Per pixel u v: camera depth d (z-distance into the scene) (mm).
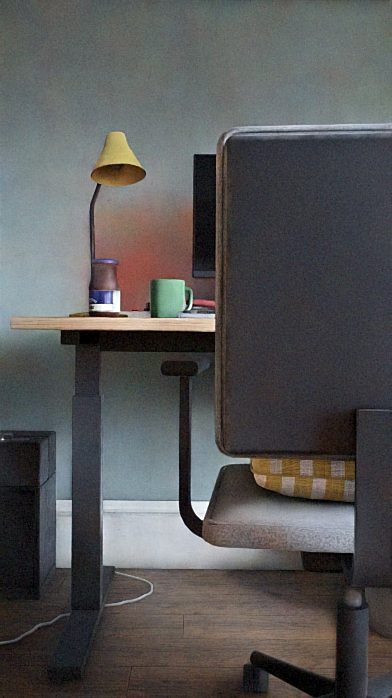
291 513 967
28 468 1791
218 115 2044
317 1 2035
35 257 2055
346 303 843
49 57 2039
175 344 1623
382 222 827
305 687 1201
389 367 846
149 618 1701
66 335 1402
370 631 1641
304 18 2036
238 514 967
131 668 1448
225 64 2040
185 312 1478
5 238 2053
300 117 2045
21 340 2062
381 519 841
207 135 2046
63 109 2043
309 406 862
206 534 946
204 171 1780
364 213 828
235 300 856
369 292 838
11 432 1961
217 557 2059
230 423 875
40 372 2065
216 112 2044
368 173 823
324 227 835
